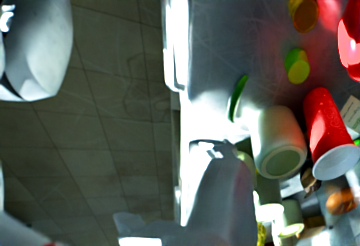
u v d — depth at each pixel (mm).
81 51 1056
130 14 1003
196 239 137
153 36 1090
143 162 1691
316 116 367
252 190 211
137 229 180
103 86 1199
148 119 1425
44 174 1520
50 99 1176
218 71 311
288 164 414
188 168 446
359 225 912
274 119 376
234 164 191
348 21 271
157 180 1893
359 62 287
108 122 1362
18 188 1547
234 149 229
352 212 940
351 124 466
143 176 1806
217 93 337
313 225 864
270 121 375
